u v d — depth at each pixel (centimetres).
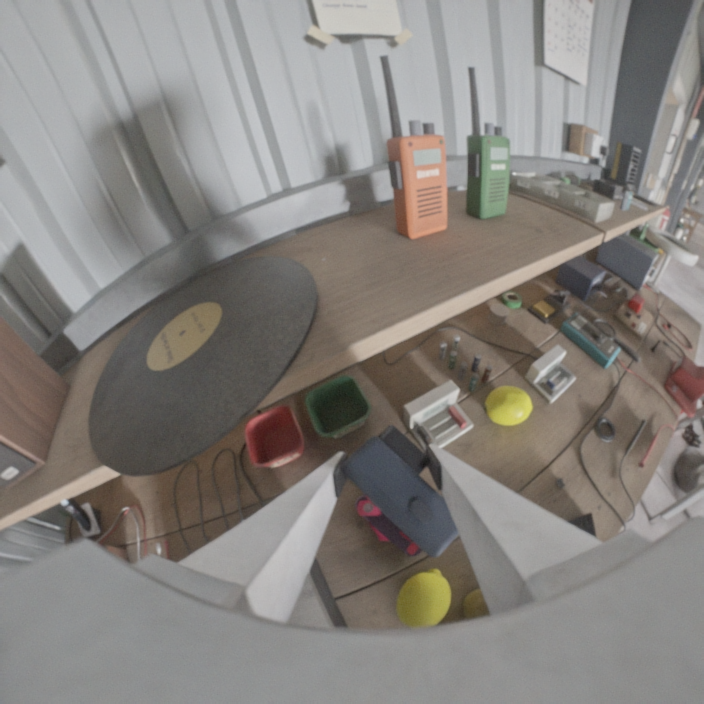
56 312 26.6
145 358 21.2
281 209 32.3
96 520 38.1
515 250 22.0
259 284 25.1
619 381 40.0
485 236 24.8
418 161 19.8
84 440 15.8
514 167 40.7
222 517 40.8
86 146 15.2
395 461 10.6
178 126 21.4
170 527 39.4
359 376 58.0
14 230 13.9
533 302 63.2
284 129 28.8
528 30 18.3
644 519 60.0
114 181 21.5
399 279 21.3
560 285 65.5
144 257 32.0
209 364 18.2
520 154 45.3
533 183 33.2
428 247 24.6
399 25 17.6
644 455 28.2
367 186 34.8
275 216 32.7
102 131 15.2
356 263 24.7
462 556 30.3
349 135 33.0
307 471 45.2
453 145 40.4
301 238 33.1
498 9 15.2
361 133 35.2
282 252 30.9
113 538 36.6
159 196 28.7
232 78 20.3
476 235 25.2
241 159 29.6
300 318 19.5
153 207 28.5
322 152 33.7
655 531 52.4
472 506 5.4
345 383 52.1
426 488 9.9
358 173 34.1
